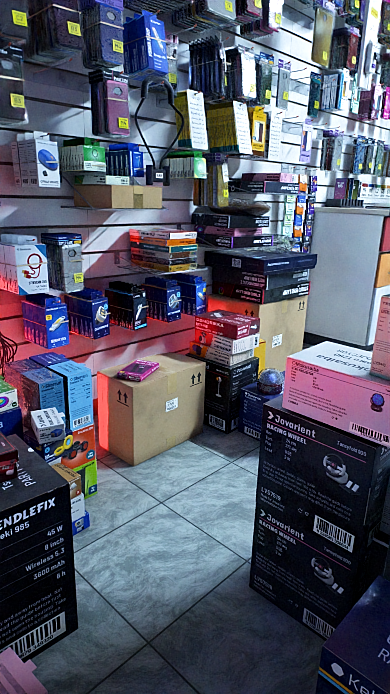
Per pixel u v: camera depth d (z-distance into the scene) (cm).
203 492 149.9
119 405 160.8
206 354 188.1
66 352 181.2
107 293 185.0
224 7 166.9
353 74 266.6
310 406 90.9
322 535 94.9
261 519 106.7
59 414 121.4
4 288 150.2
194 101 171.6
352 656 66.4
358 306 275.9
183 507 142.4
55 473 93.5
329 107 256.2
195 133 172.8
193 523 135.6
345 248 274.4
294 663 95.8
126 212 186.0
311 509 95.7
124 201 156.7
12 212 153.8
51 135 158.4
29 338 162.6
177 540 128.8
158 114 186.1
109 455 169.3
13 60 124.7
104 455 169.2
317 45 216.0
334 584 95.9
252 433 184.1
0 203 150.4
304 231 271.0
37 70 148.7
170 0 154.9
